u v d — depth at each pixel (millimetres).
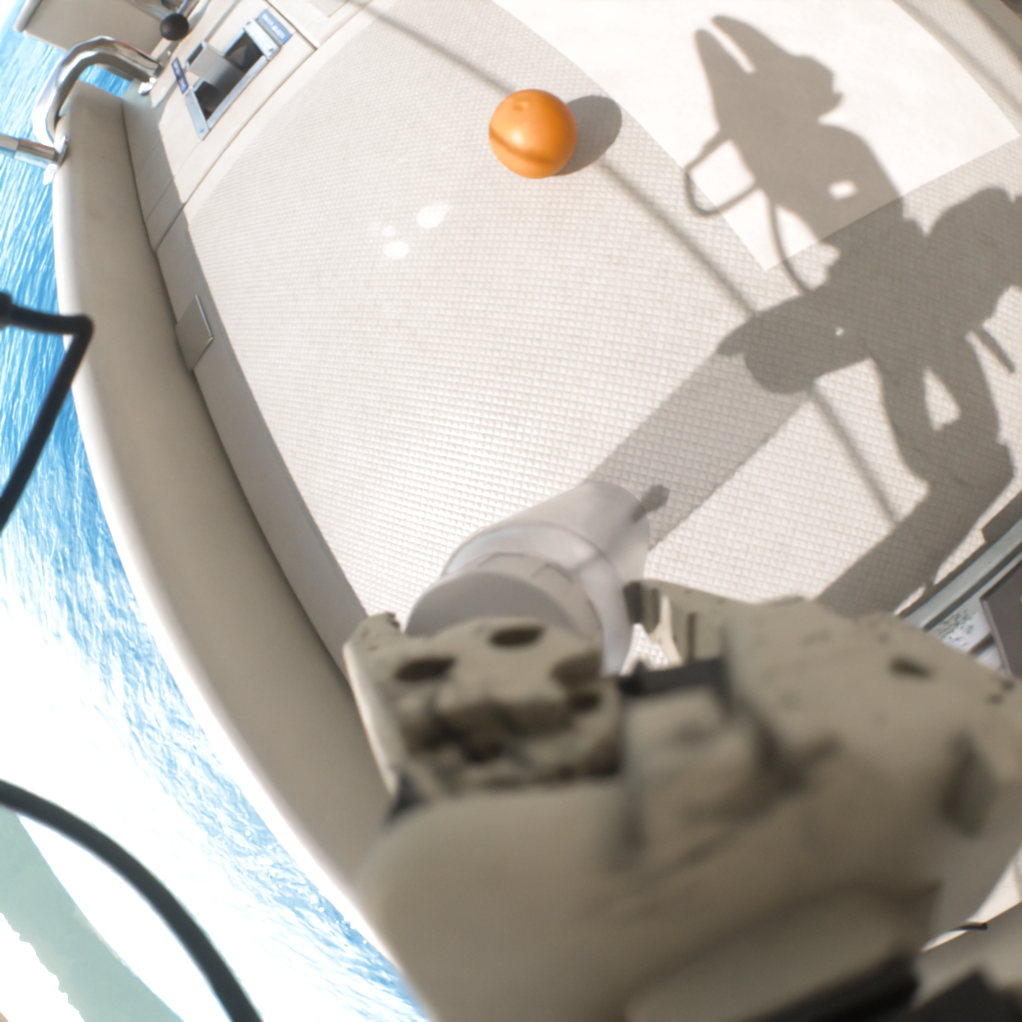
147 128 355
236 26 290
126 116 376
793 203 182
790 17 151
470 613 88
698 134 191
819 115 164
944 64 121
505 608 85
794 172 178
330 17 252
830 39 147
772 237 190
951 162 141
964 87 121
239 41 293
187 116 324
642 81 193
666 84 189
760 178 185
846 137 162
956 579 176
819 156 171
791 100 168
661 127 197
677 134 195
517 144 183
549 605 82
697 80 183
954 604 168
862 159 162
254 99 289
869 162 161
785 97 169
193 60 262
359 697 69
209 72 274
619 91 199
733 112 181
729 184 192
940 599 177
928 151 145
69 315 60
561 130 179
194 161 323
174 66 330
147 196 356
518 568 89
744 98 177
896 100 144
